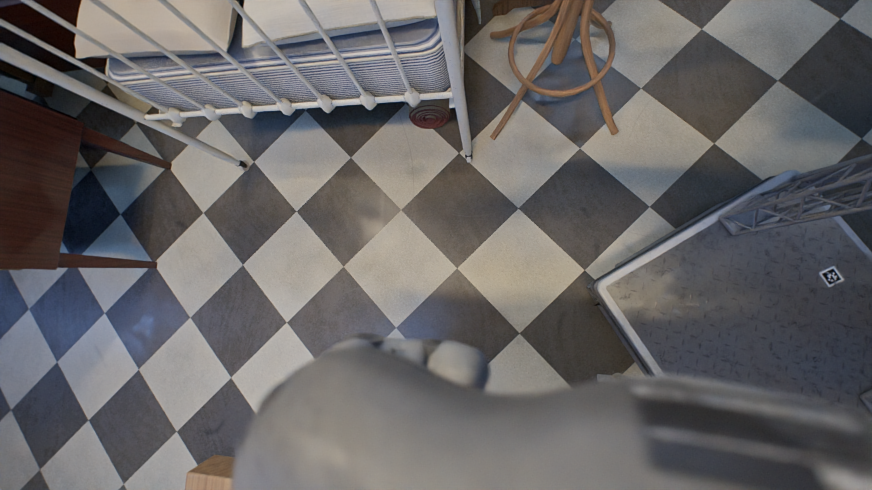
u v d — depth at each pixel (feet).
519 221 3.361
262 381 3.553
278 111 4.017
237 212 3.904
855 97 3.028
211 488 0.914
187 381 3.694
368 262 3.555
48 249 2.931
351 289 3.542
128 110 2.596
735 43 3.273
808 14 3.200
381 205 3.625
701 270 2.495
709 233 2.522
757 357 2.355
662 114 3.288
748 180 3.075
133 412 3.748
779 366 2.326
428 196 3.554
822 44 3.140
